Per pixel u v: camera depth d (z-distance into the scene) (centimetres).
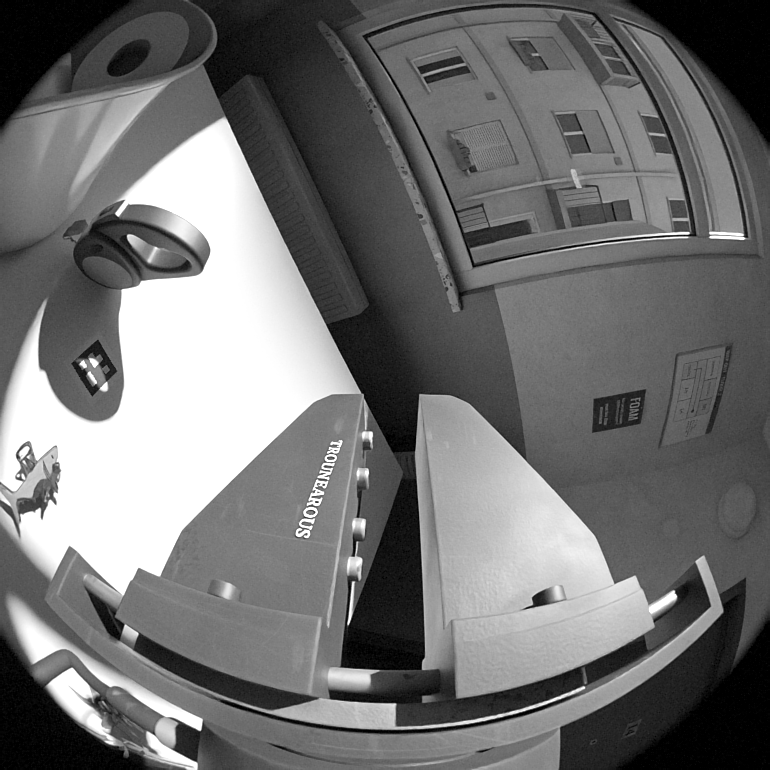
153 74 8.5
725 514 45.6
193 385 35.8
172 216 20.6
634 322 63.7
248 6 23.2
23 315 14.0
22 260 12.5
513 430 98.4
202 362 37.6
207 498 34.5
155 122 25.9
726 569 31.2
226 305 42.2
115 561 20.2
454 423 8.4
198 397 36.3
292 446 7.6
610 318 66.3
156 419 30.2
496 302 76.1
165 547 26.9
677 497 71.1
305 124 59.8
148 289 30.3
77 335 21.3
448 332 85.7
